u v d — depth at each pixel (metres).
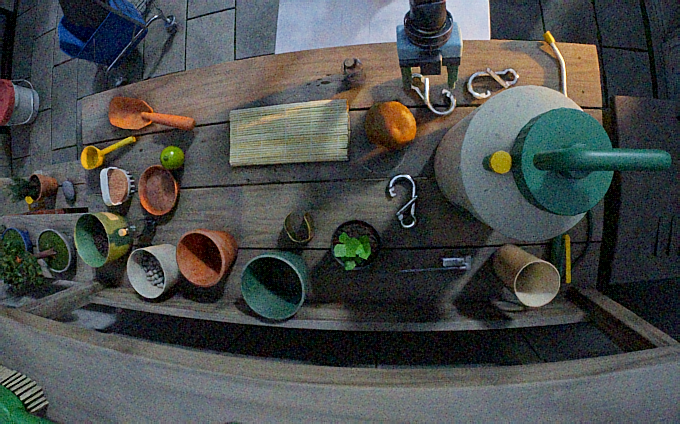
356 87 0.609
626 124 0.537
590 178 0.259
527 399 0.154
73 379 0.218
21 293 1.155
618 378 0.143
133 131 0.707
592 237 0.558
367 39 0.689
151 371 0.197
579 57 0.522
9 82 1.558
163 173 0.698
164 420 0.202
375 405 0.170
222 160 0.674
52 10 1.708
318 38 0.707
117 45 1.370
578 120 0.256
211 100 0.663
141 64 1.611
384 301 0.648
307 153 0.627
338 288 0.661
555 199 0.268
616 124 0.545
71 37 1.311
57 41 1.720
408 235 0.624
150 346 0.213
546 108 0.299
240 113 0.642
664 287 0.919
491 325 0.527
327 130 0.619
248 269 0.589
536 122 0.264
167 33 1.523
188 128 0.642
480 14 0.637
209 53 1.533
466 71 0.569
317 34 0.707
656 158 0.172
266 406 0.183
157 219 0.720
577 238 0.565
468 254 0.600
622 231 0.558
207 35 1.524
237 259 0.693
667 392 0.137
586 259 0.565
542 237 0.344
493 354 0.728
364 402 0.171
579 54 0.522
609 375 0.144
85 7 1.074
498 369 0.173
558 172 0.265
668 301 0.809
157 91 0.684
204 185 0.688
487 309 0.572
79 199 1.285
